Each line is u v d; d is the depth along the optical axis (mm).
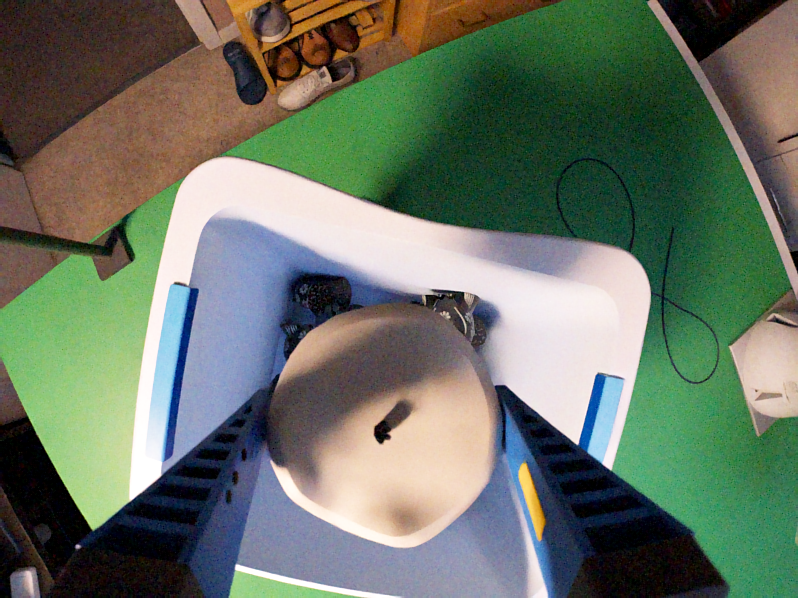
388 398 128
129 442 580
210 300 306
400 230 275
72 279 580
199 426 325
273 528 322
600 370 293
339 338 121
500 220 624
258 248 377
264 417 132
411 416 128
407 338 122
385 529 118
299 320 600
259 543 295
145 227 591
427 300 449
